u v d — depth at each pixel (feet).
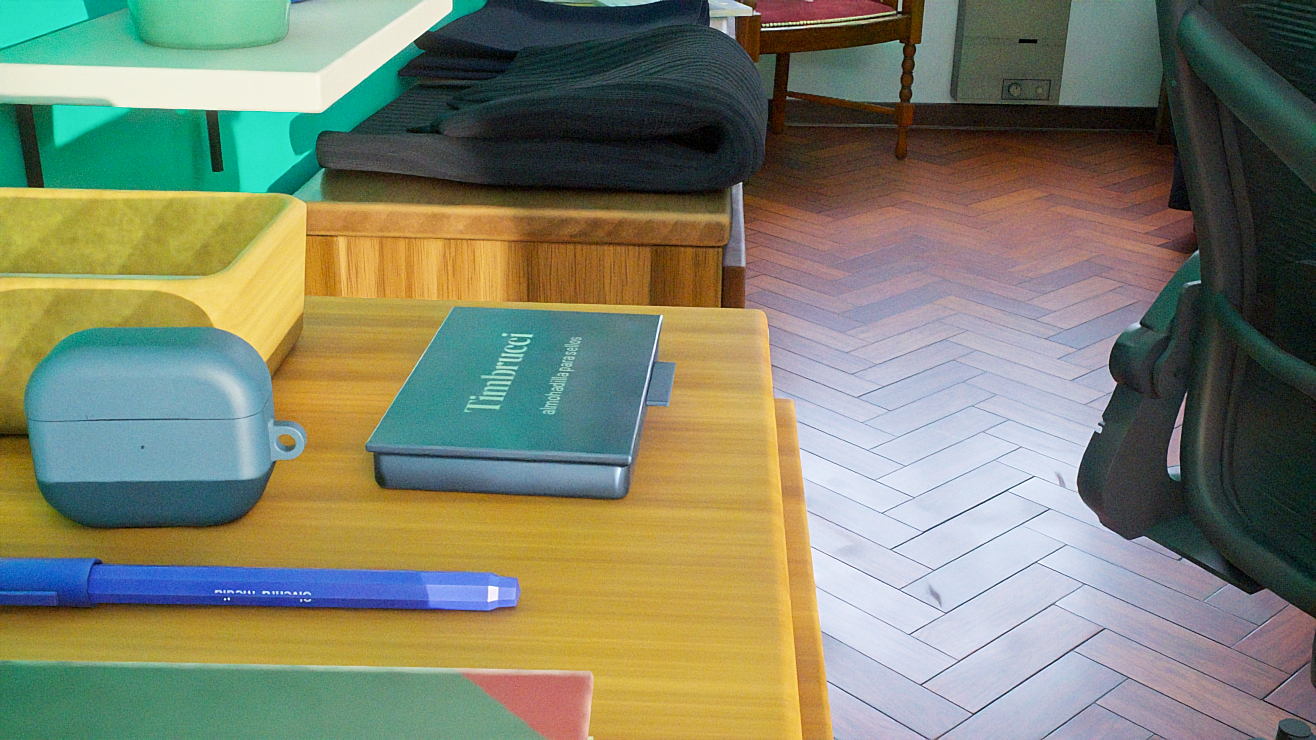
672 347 1.610
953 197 12.433
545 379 1.390
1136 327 3.859
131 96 2.092
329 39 2.348
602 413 1.315
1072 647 5.832
